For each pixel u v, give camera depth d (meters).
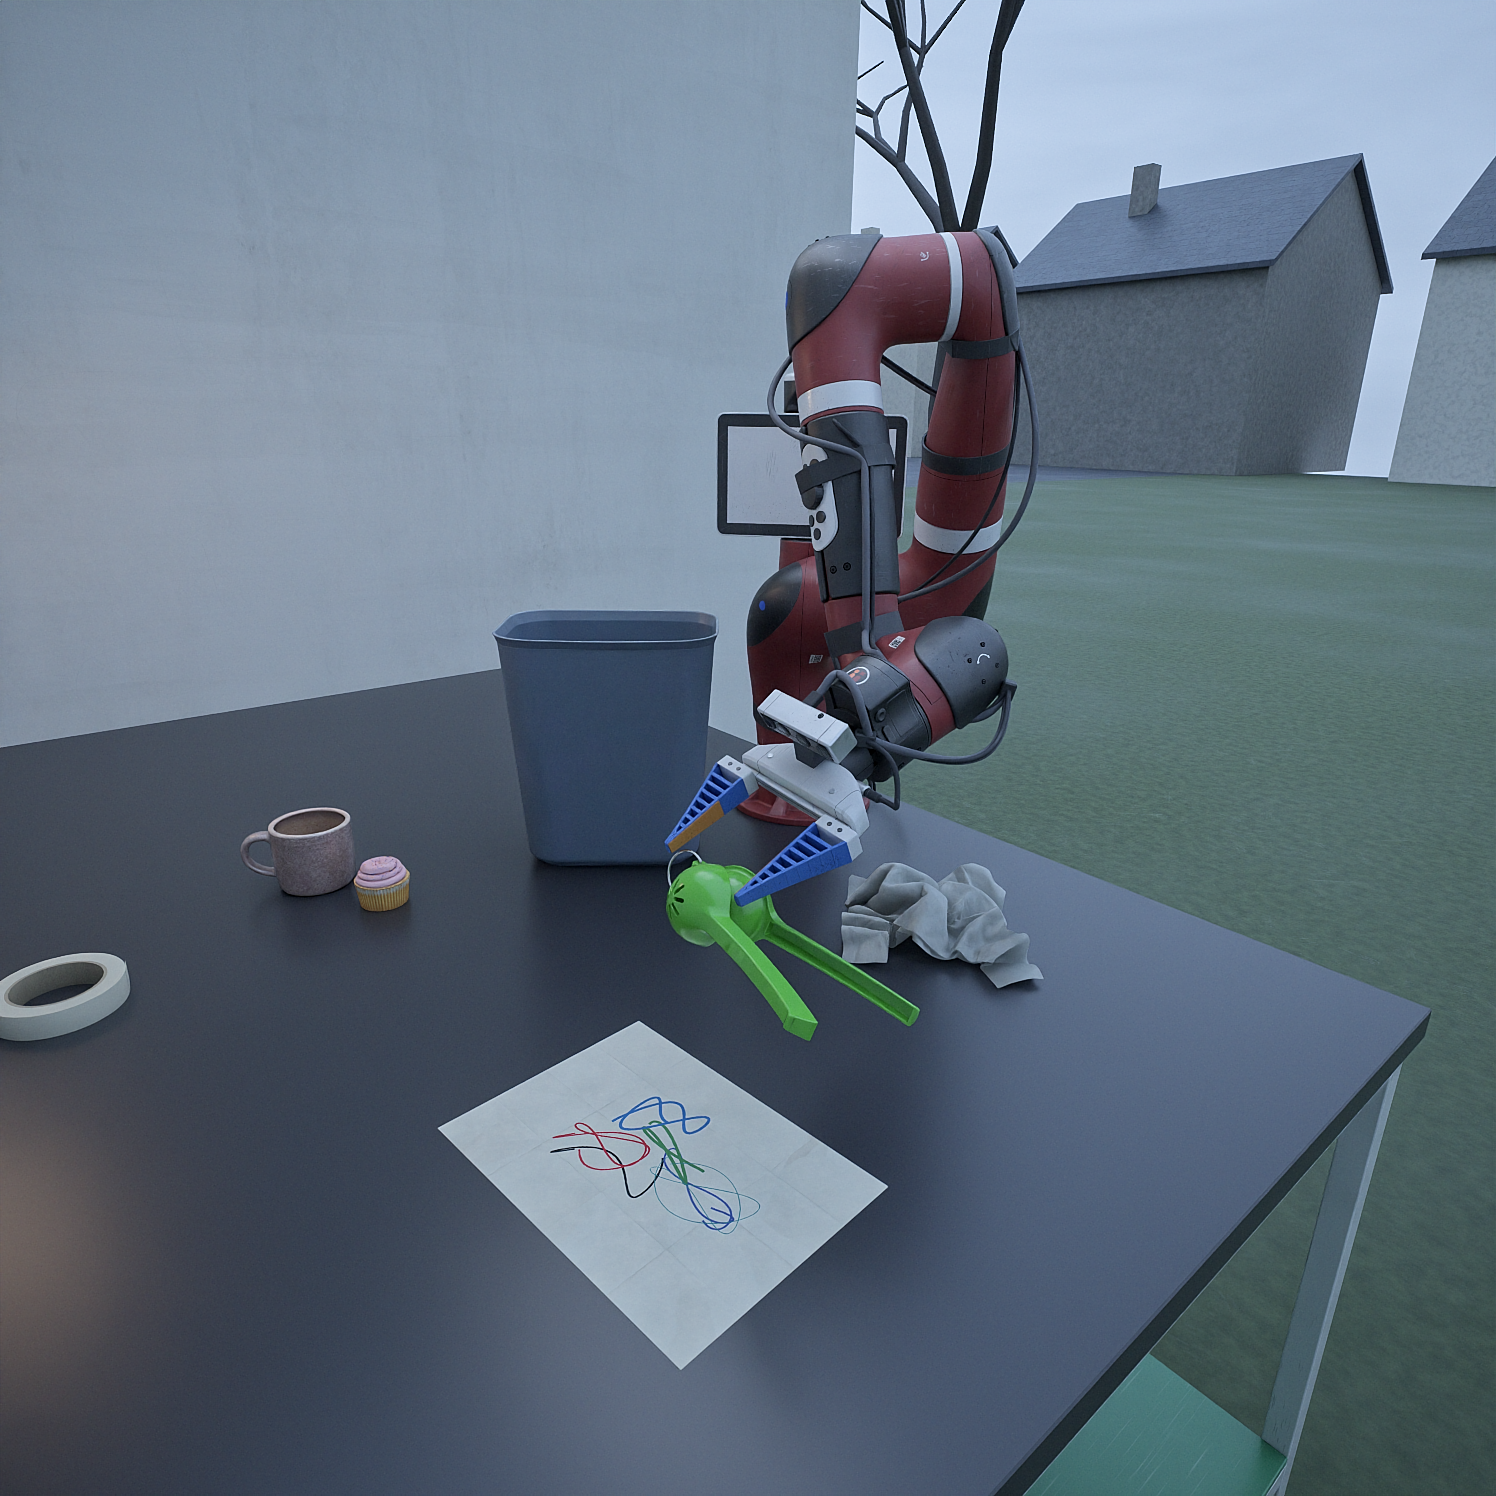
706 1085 0.837
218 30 1.661
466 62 1.918
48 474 1.672
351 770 1.563
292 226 1.804
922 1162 0.755
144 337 1.707
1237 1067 0.873
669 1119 0.796
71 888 1.164
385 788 1.490
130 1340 0.600
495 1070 0.853
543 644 1.114
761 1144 0.770
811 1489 0.523
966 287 0.968
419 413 2.034
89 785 1.483
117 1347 0.596
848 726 0.759
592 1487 0.522
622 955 1.038
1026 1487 0.553
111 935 1.062
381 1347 0.598
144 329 1.704
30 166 1.556
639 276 2.267
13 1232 0.677
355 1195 0.714
